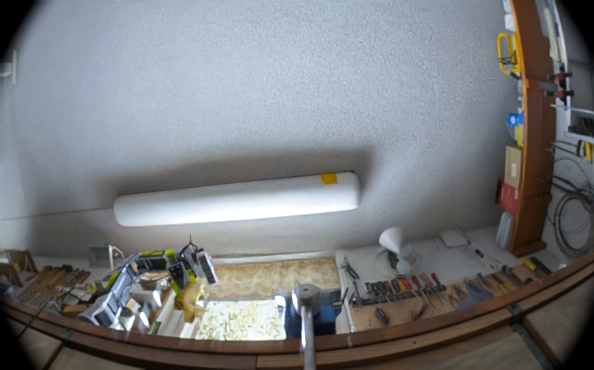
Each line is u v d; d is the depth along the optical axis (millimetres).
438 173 1623
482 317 358
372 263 1583
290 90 1509
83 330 380
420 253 1597
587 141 727
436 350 342
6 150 1528
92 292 1180
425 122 1535
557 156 1160
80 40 1332
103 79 1450
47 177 1652
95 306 576
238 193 1534
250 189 1537
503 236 1413
